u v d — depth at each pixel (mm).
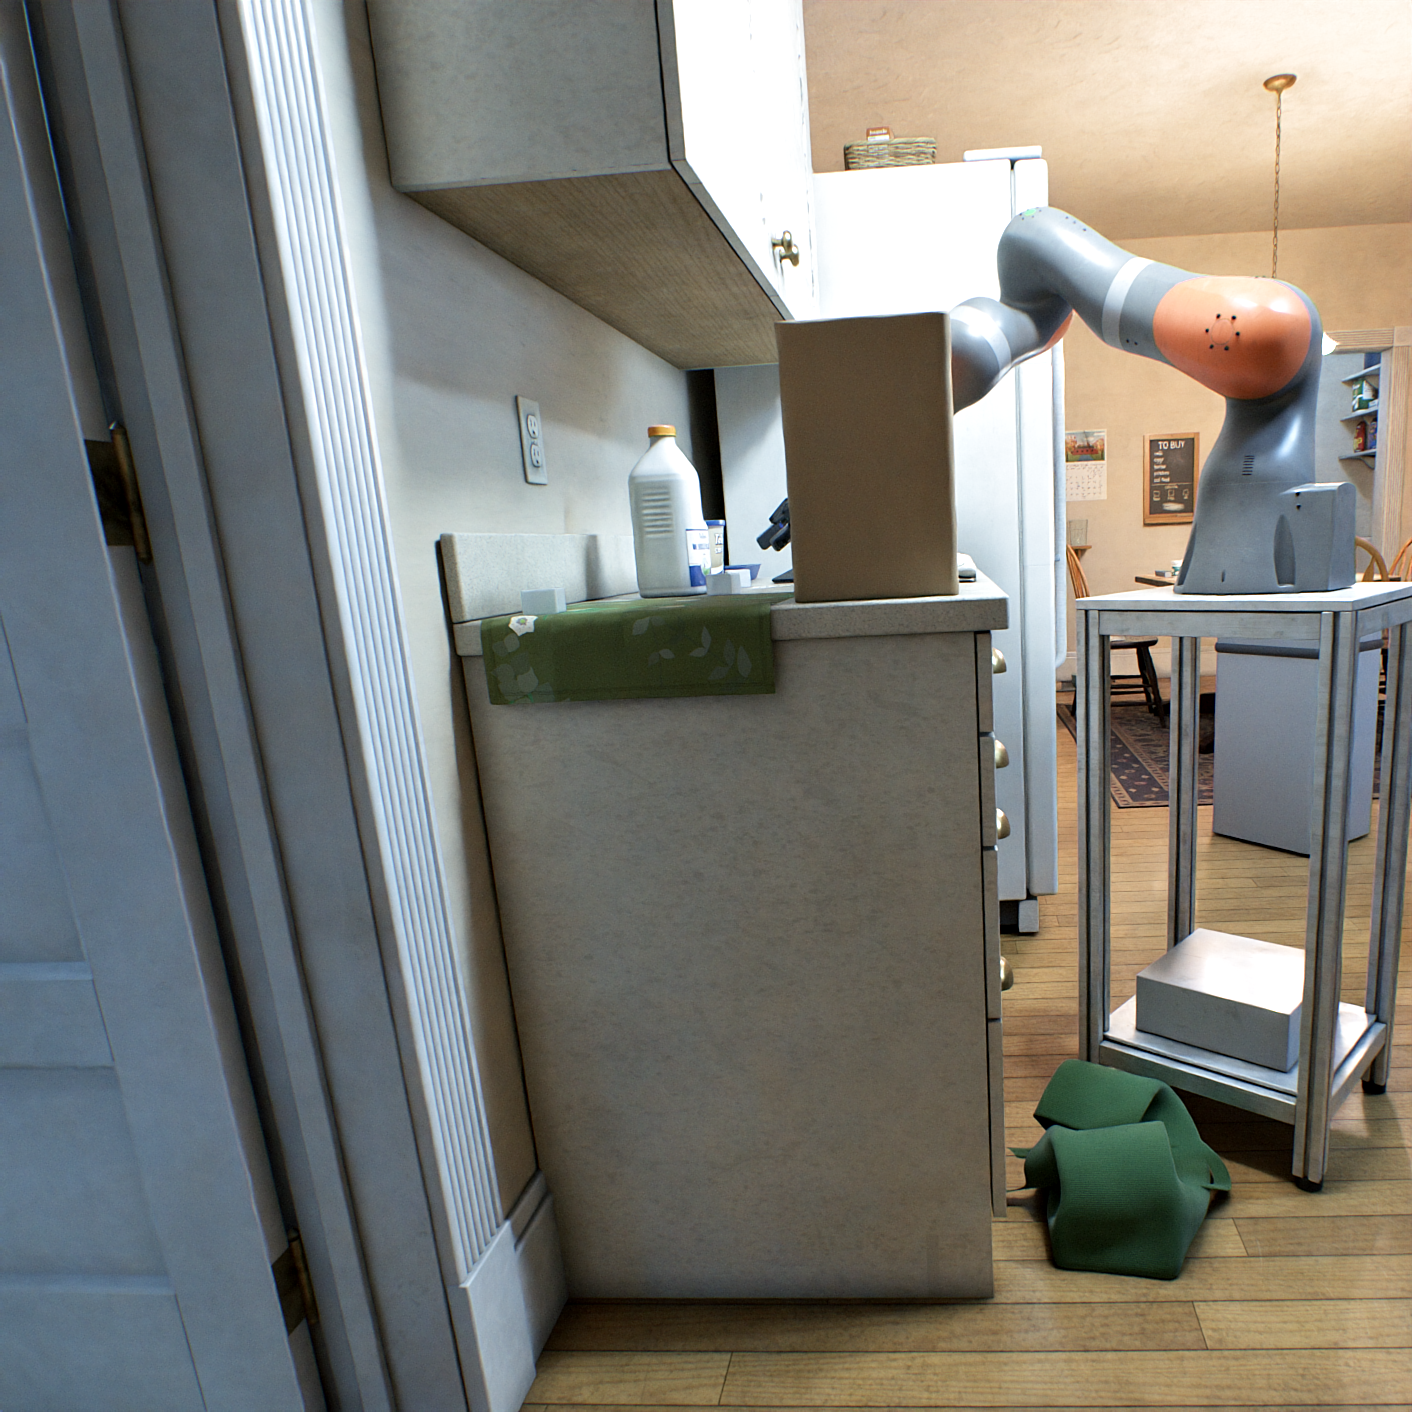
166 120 813
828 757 1169
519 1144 1279
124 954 953
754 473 2298
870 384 1095
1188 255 6237
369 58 1014
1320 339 1438
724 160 1219
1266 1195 1507
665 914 1226
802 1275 1340
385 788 971
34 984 969
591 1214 1335
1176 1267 1343
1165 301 1470
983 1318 1298
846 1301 1340
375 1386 1097
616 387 1773
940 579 1139
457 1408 1113
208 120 812
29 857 942
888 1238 1319
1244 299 1369
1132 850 3185
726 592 1445
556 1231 1339
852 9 3371
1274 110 4369
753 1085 1276
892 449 1109
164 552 899
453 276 1181
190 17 794
